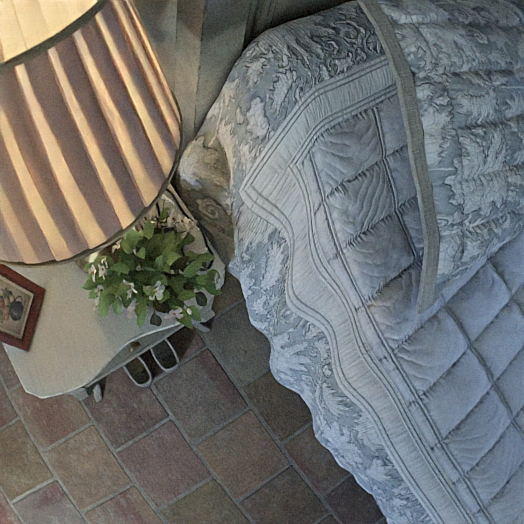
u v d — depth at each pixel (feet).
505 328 2.802
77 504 3.916
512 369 2.728
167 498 4.162
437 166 2.172
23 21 1.339
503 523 2.296
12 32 1.375
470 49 1.878
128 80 1.151
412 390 2.590
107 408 4.380
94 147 1.164
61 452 4.091
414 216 2.779
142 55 1.192
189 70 2.225
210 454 4.425
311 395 3.316
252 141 2.288
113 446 4.250
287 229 2.659
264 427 4.635
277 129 2.244
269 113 2.185
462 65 1.909
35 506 3.780
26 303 2.471
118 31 1.026
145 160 1.428
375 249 2.646
